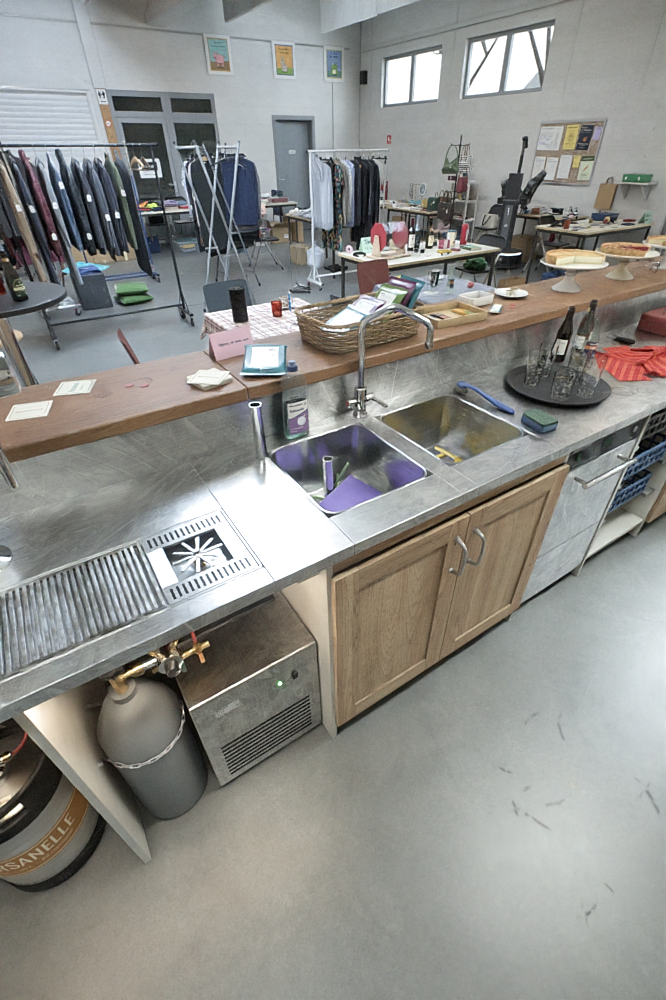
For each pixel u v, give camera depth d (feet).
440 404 5.406
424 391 5.444
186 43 27.330
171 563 3.373
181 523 3.569
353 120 34.625
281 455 4.488
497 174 27.138
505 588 5.633
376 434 4.651
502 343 5.898
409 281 5.114
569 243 22.713
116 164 14.173
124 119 27.577
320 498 4.686
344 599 3.724
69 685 2.569
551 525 5.540
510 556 5.207
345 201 19.703
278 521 3.570
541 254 26.559
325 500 4.613
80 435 3.569
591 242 24.084
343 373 4.662
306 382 4.471
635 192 21.710
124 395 4.036
